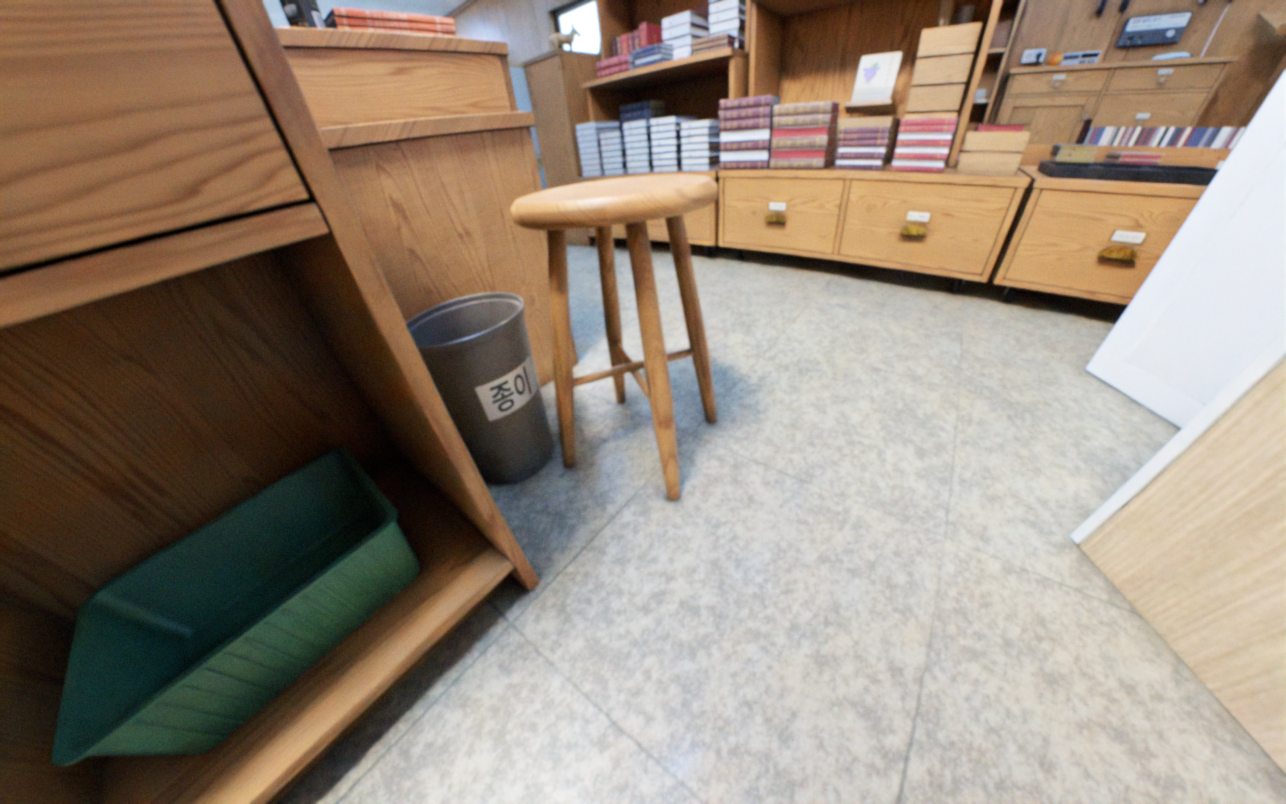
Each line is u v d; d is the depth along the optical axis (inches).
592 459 27.76
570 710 15.06
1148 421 24.59
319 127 17.13
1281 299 18.16
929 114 45.87
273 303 16.94
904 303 45.10
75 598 13.66
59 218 5.05
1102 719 12.26
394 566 15.57
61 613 13.38
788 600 18.07
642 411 31.85
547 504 24.68
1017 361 32.69
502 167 25.72
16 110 4.39
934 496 21.88
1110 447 23.08
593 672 16.27
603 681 15.93
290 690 13.12
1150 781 10.67
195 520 16.66
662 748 13.71
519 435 24.25
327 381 20.07
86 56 4.72
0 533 11.55
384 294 9.81
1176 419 23.80
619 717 14.73
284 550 17.65
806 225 51.40
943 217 40.88
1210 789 10.19
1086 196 32.22
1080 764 11.40
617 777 13.06
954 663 14.72
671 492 23.53
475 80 22.24
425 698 15.66
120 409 13.55
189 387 15.23
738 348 38.97
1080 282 35.84
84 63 4.73
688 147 55.67
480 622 18.51
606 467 26.97
